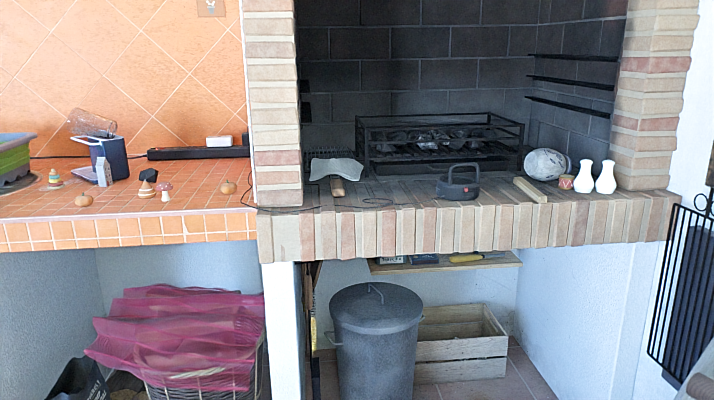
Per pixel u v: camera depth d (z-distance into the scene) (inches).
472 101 75.81
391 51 72.41
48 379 64.11
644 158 53.56
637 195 52.89
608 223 52.70
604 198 52.23
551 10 69.28
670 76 51.27
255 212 49.82
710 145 48.82
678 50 50.43
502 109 76.66
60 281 68.24
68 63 70.54
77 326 72.53
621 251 58.55
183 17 70.35
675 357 53.31
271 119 47.94
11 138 64.59
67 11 68.64
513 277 88.76
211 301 57.86
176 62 72.04
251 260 82.60
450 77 74.39
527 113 77.27
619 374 61.37
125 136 74.29
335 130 74.94
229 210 49.53
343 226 49.58
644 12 50.81
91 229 48.59
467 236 51.26
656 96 51.75
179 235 49.71
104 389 64.68
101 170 57.22
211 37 71.51
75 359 63.70
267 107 47.96
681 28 49.50
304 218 48.83
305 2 69.20
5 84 70.49
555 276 74.80
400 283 86.75
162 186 51.34
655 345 58.03
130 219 48.70
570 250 70.12
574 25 63.51
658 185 54.39
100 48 70.40
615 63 55.48
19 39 69.00
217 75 73.12
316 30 70.45
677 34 50.06
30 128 72.56
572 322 70.44
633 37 52.57
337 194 53.44
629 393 62.42
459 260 79.13
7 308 56.22
